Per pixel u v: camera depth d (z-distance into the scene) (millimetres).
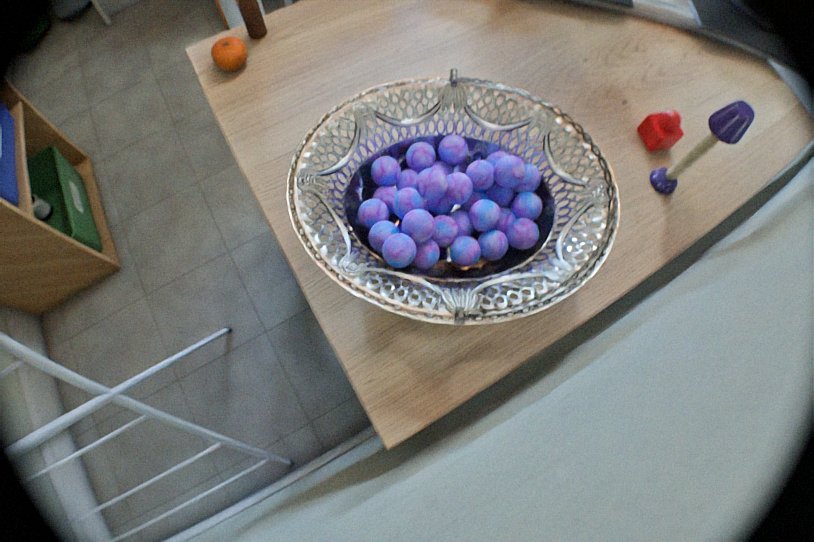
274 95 557
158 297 1197
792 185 511
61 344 1134
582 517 136
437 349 449
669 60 615
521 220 426
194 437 1071
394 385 435
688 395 174
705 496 103
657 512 112
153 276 1218
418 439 534
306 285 468
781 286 213
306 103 554
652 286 564
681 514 103
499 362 447
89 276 1156
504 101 450
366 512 318
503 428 332
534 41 610
